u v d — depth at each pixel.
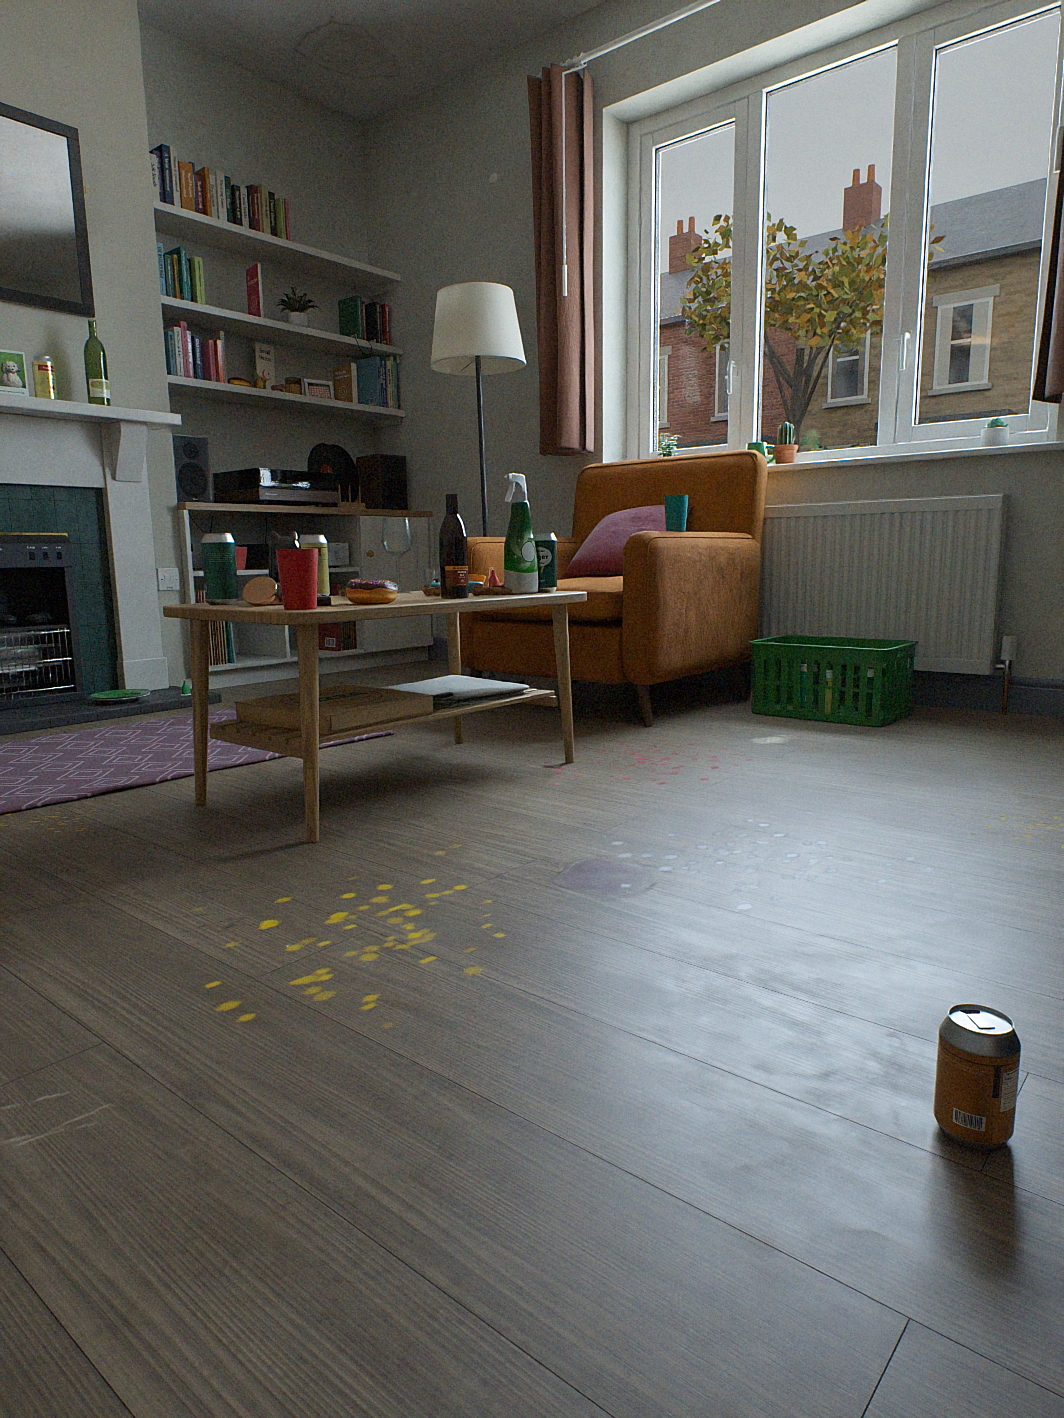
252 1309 0.638
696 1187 0.753
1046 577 2.786
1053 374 2.503
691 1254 0.682
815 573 3.161
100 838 1.727
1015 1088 0.785
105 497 3.260
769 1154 0.793
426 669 4.236
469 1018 1.034
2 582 3.148
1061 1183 0.752
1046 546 2.774
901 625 2.994
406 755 2.409
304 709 1.650
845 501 3.059
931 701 3.045
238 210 3.795
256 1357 0.599
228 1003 1.076
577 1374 0.583
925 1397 0.564
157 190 3.512
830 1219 0.715
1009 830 1.692
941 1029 0.810
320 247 4.314
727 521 3.145
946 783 2.037
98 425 3.207
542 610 2.823
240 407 4.072
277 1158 0.798
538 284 3.612
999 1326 0.614
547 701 2.269
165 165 3.538
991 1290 0.644
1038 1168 0.770
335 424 4.483
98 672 3.323
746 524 3.123
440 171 4.147
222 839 1.710
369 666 4.341
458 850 1.625
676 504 2.752
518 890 1.427
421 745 2.533
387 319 4.458
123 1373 0.589
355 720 1.796
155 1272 0.672
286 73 3.967
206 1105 0.877
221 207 3.739
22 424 3.016
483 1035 0.997
